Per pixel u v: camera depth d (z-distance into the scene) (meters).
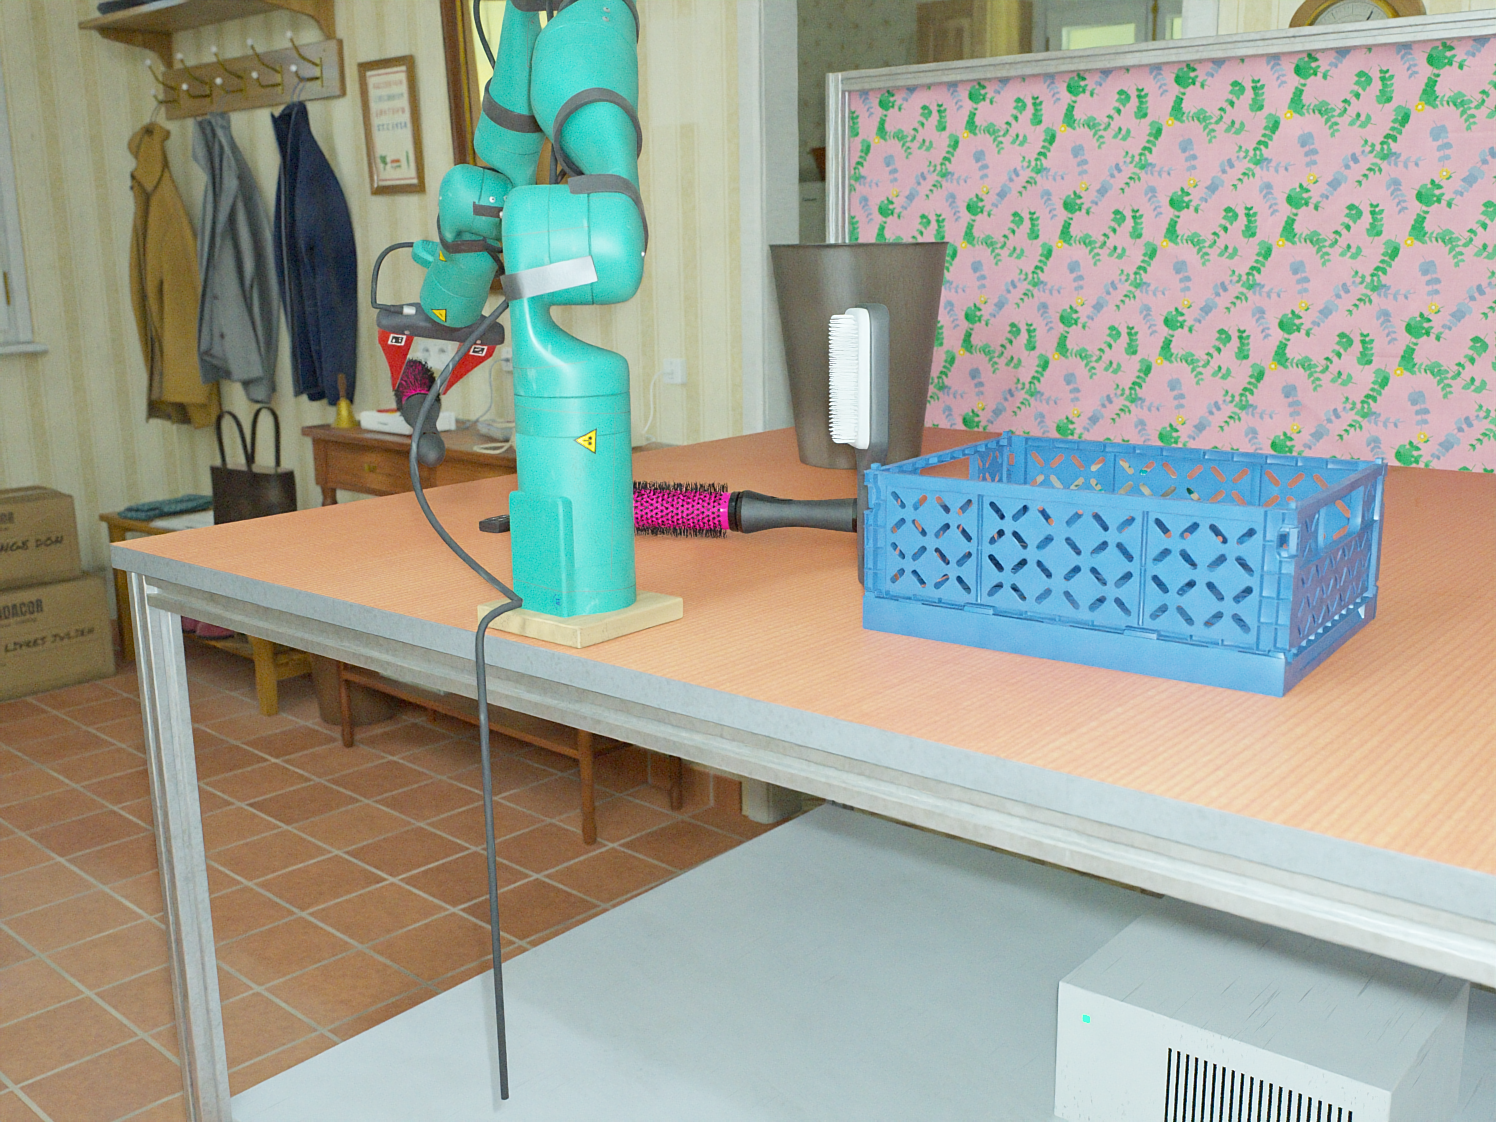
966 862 2.382
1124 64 2.065
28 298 4.333
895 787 0.964
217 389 4.433
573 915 2.730
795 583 1.336
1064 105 2.164
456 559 1.457
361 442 3.308
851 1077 1.777
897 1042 1.853
